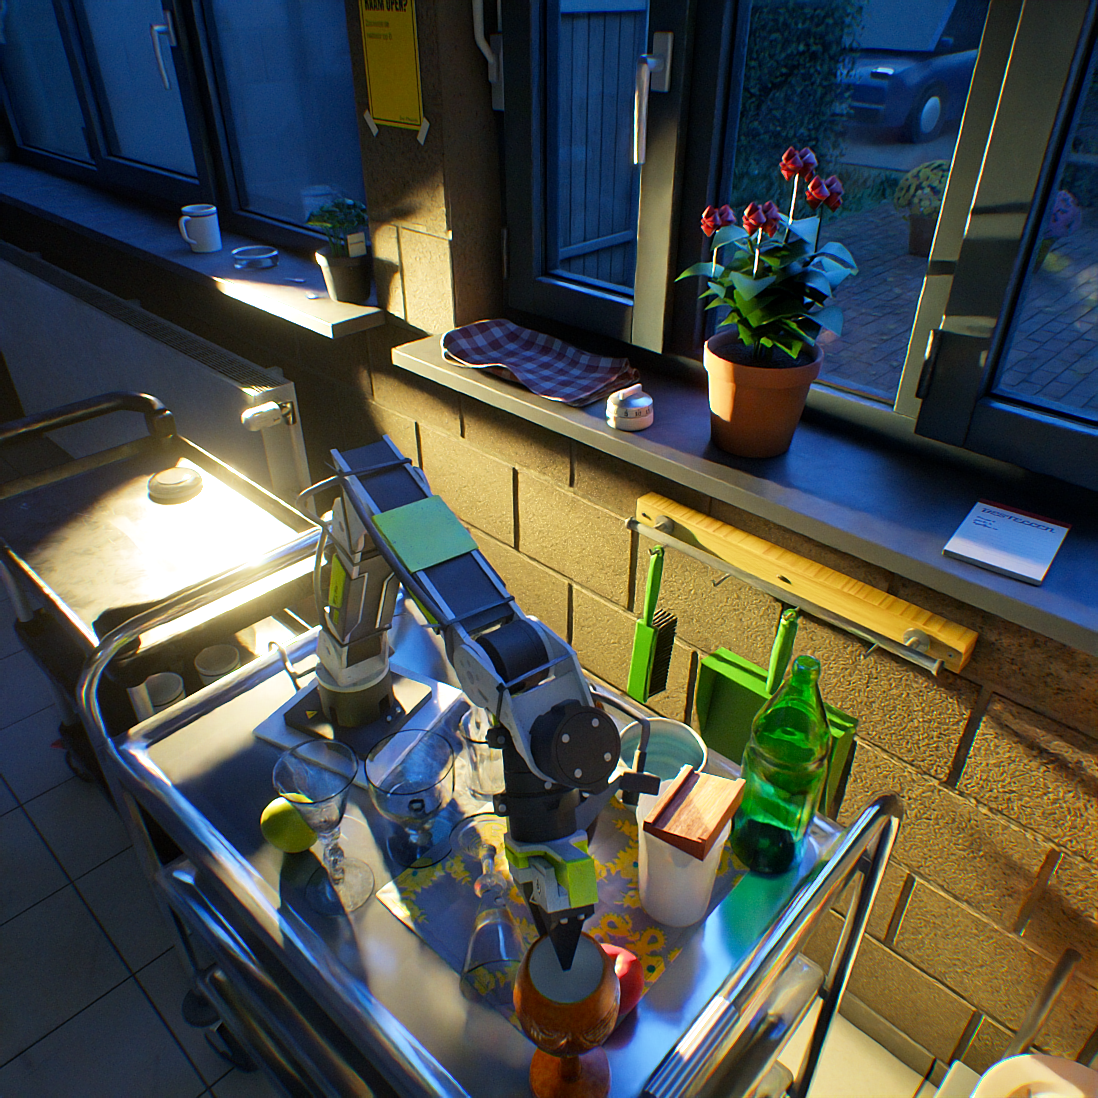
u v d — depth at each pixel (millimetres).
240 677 1229
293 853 990
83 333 2561
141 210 2510
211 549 1562
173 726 1158
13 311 2979
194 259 2069
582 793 724
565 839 698
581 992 740
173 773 1090
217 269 1998
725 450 1222
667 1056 803
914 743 1268
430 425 1817
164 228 2328
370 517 793
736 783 862
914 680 1224
